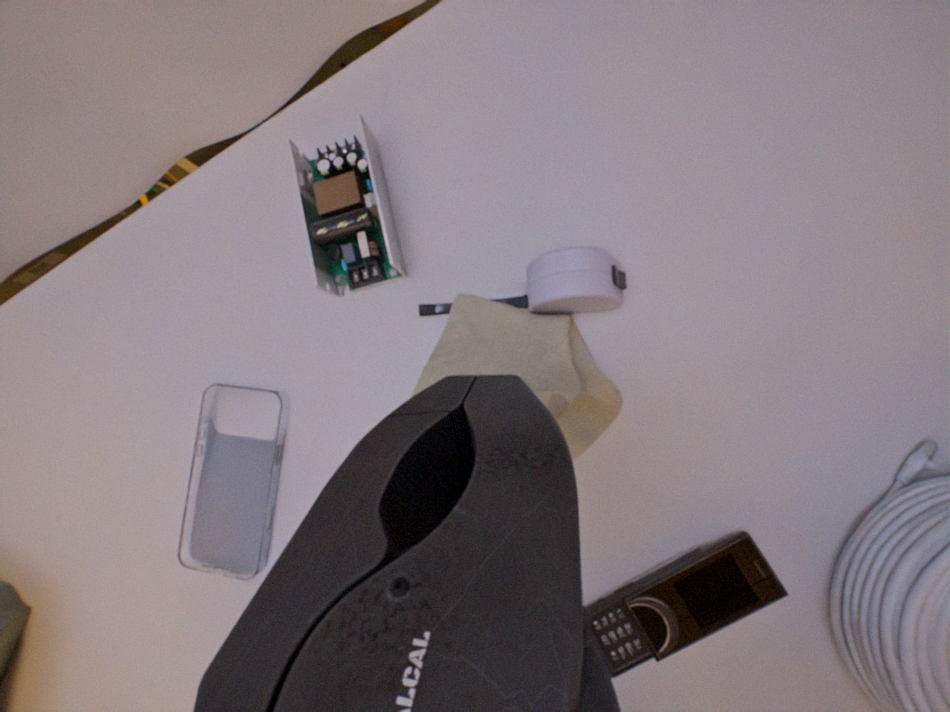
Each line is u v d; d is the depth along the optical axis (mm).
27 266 664
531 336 272
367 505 86
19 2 218
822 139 279
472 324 292
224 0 259
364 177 314
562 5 315
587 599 272
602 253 241
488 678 56
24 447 347
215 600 310
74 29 238
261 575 306
